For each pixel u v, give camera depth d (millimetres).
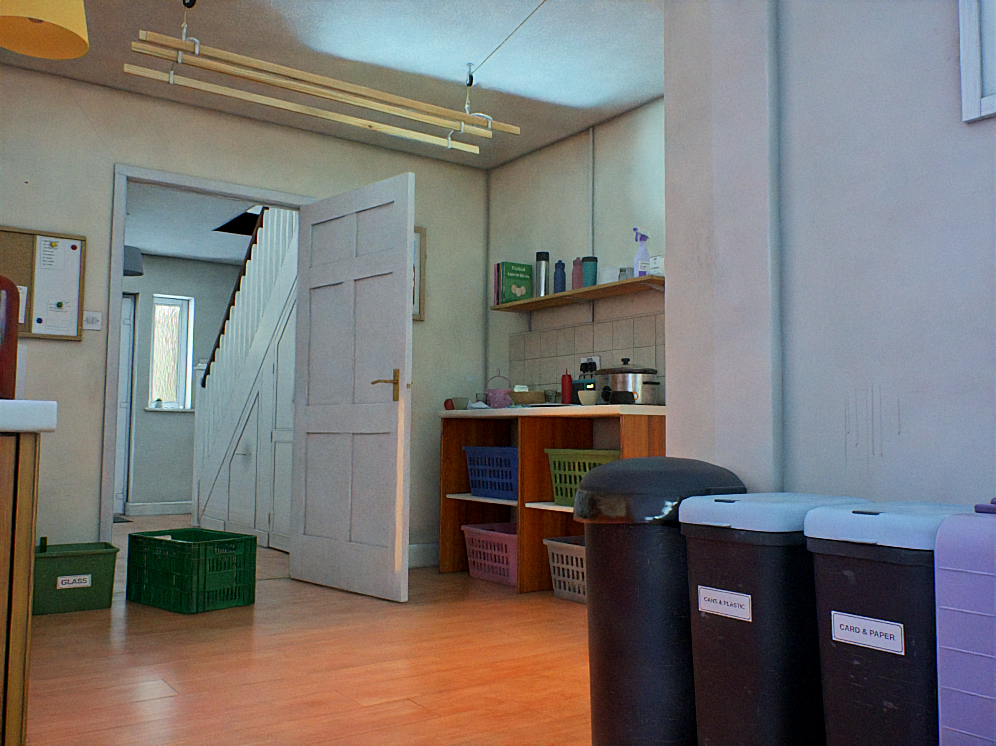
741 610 1551
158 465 8250
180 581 3783
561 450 4167
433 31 3664
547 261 4865
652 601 1793
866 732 1353
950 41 1732
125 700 2538
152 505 8188
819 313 1944
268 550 5817
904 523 1306
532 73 4080
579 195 4833
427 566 5154
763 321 2018
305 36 3721
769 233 2019
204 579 3802
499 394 5148
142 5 3464
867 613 1355
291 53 3889
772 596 1513
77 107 4203
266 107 4536
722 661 1585
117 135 4302
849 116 1907
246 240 7671
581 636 3401
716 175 2155
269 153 4748
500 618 3722
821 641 1426
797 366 1984
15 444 1123
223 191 4580
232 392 6695
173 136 4458
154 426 8249
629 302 4466
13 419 1102
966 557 1152
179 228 7243
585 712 2466
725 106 2142
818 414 1933
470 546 4812
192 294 8519
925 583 1289
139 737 2232
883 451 1804
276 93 4348
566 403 4469
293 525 4682
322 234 4675
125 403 8256
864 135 1876
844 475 1874
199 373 7314
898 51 1821
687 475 1813
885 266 1821
